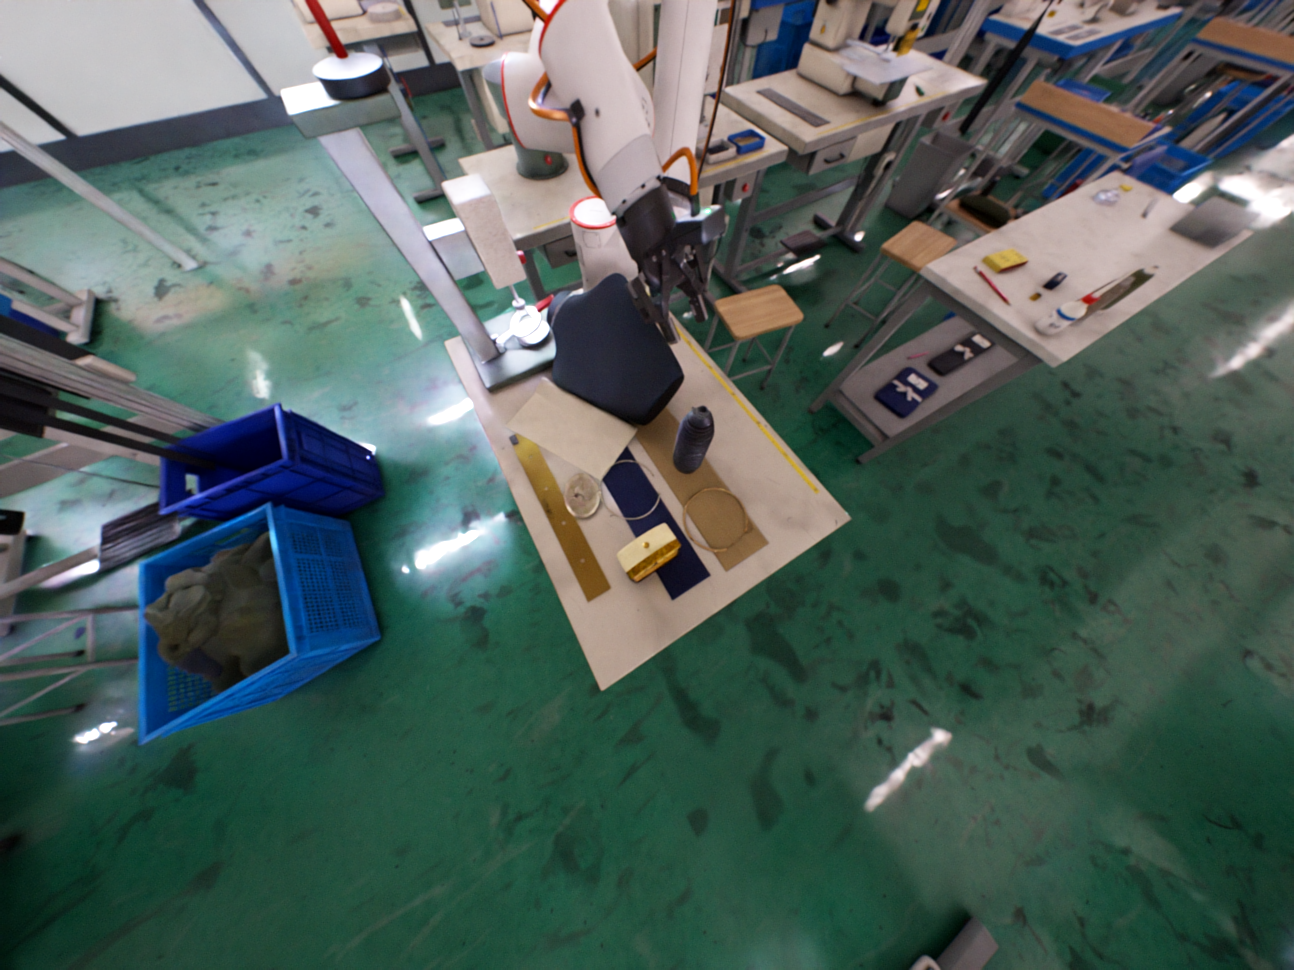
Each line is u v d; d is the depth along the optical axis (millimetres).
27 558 1285
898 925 887
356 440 1508
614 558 553
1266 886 919
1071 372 1681
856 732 1061
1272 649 1162
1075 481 1429
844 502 1387
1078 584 1252
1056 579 1259
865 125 1222
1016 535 1330
